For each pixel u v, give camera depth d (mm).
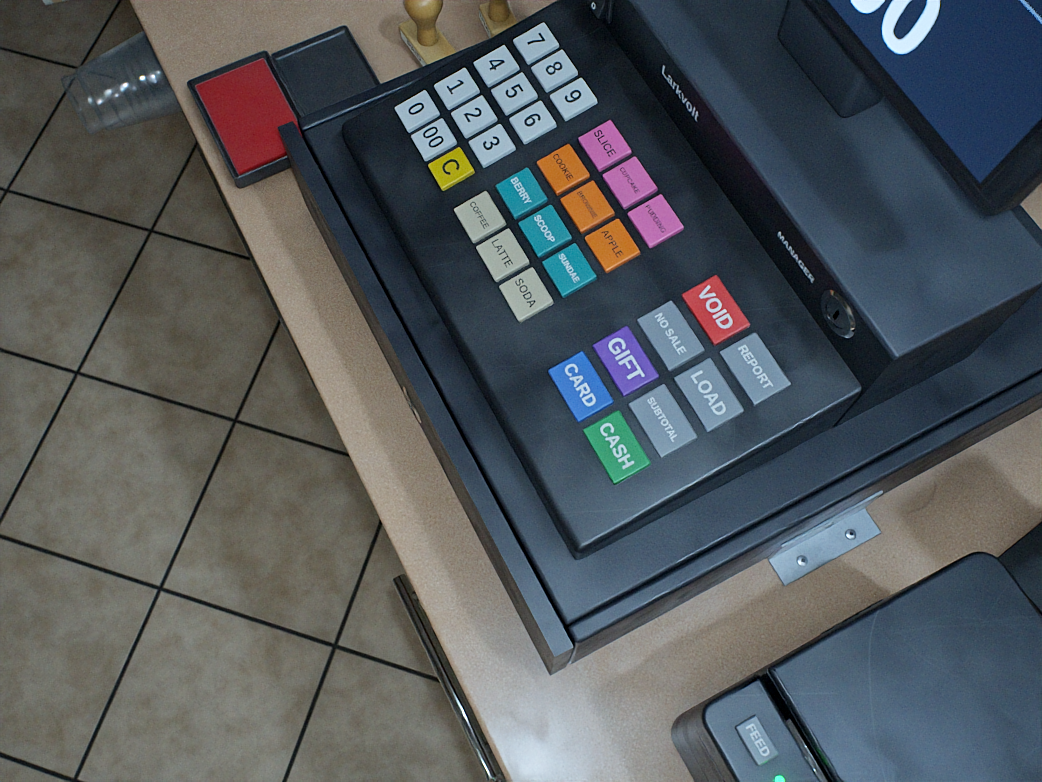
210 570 1577
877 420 601
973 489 693
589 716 638
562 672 648
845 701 510
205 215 1827
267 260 767
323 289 757
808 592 667
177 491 1627
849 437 597
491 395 581
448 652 654
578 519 549
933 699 510
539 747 631
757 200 557
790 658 519
